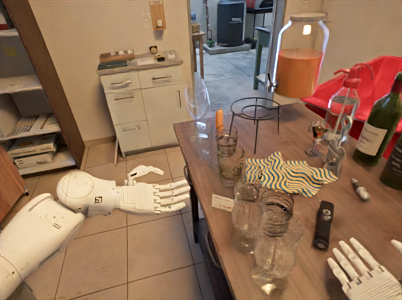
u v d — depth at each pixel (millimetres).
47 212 444
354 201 669
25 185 1963
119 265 1463
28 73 2088
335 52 2311
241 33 5462
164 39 2212
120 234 1647
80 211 503
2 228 1759
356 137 1129
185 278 1374
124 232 1658
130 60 2038
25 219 413
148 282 1368
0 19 1685
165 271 1414
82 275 1427
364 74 1625
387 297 359
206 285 1335
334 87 1425
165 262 1460
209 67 4732
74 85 2240
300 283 501
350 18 2104
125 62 1982
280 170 762
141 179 2105
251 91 3592
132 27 2096
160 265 1447
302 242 576
